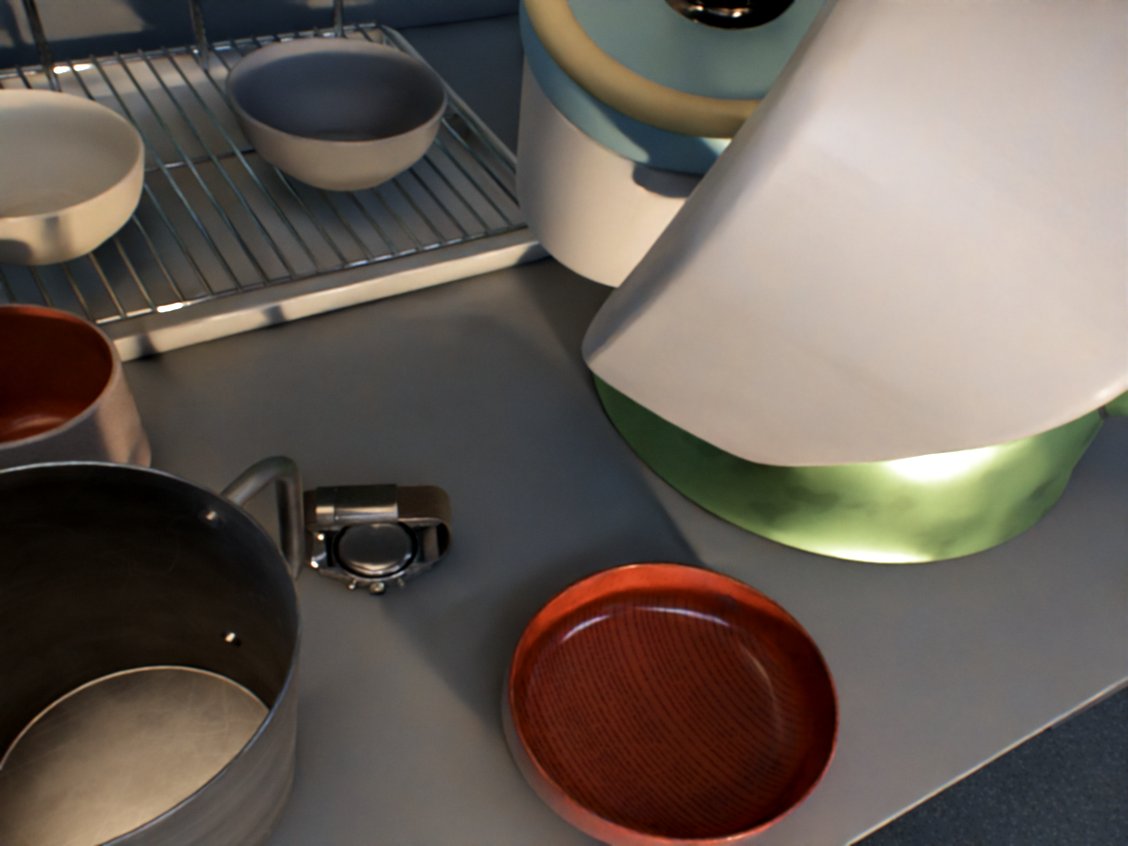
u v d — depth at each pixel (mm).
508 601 429
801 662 403
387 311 530
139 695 378
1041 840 1294
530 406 502
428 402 494
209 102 617
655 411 158
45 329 408
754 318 113
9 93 469
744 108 194
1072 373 106
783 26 200
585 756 382
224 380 484
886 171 98
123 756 363
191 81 627
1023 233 101
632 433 489
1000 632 456
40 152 490
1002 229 100
